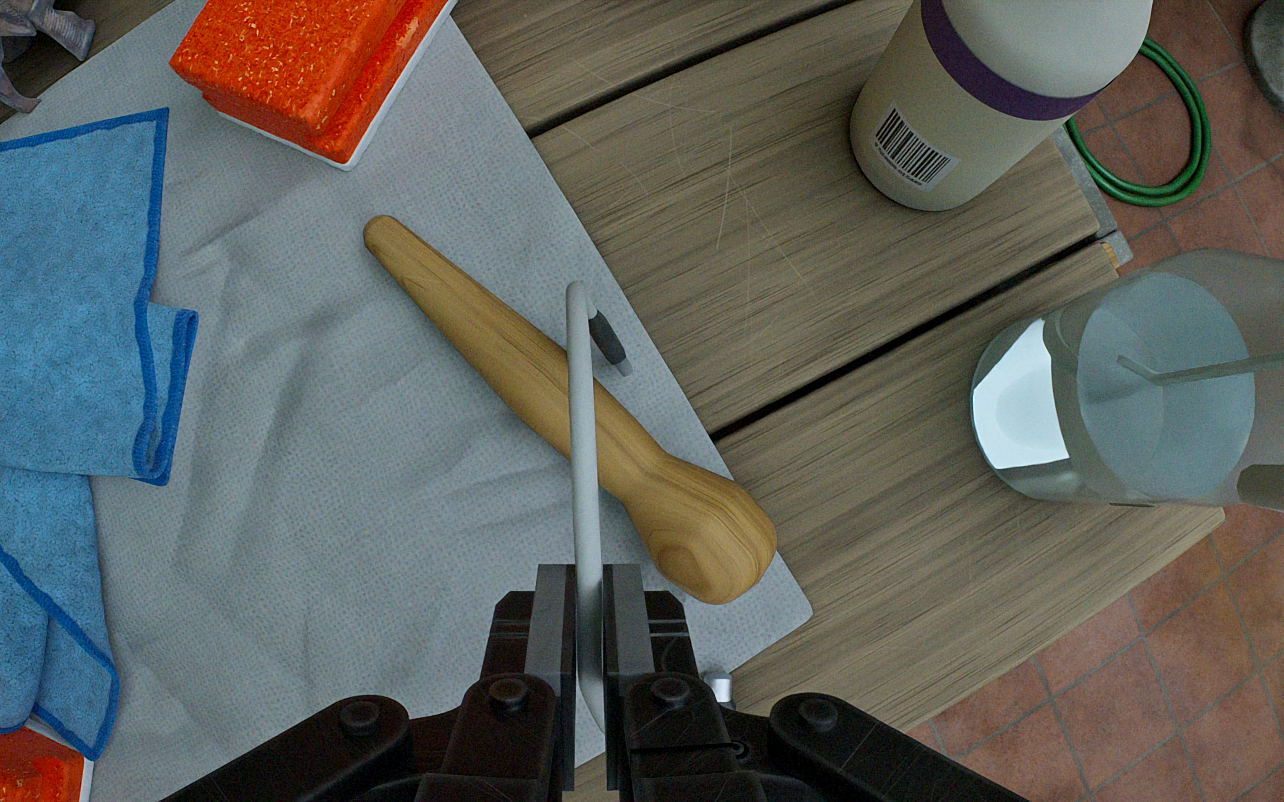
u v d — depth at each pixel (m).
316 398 0.271
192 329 0.270
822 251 0.279
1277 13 1.152
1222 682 1.109
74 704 0.259
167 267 0.275
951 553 0.271
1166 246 1.164
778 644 0.268
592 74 0.283
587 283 0.275
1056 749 1.101
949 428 0.274
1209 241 1.166
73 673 0.261
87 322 0.260
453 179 0.277
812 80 0.284
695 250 0.279
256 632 0.265
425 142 0.279
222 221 0.276
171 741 0.261
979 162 0.227
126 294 0.264
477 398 0.272
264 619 0.265
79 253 0.270
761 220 0.280
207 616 0.265
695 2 0.286
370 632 0.265
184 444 0.270
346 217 0.277
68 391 0.260
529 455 0.271
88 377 0.263
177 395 0.267
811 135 0.282
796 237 0.279
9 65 0.284
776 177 0.281
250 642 0.265
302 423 0.270
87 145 0.276
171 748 0.261
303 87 0.233
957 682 0.267
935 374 0.276
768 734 0.092
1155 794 1.095
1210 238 1.167
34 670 0.246
